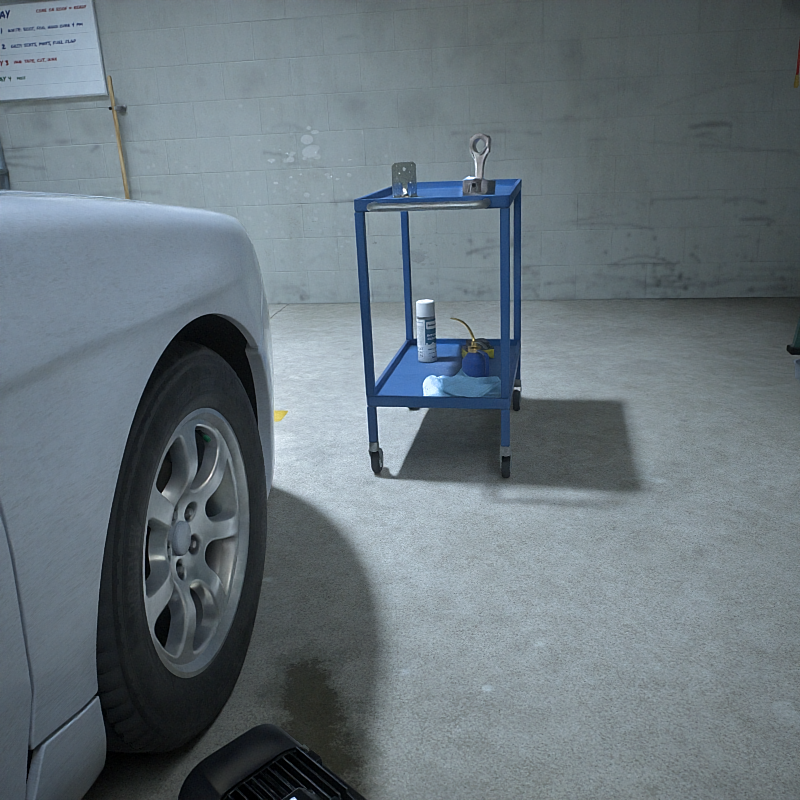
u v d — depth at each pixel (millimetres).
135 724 1092
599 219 4399
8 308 796
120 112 4584
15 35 4506
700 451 2402
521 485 2235
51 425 855
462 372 2381
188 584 1340
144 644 1087
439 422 2748
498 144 4343
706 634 1547
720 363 3253
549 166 4343
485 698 1404
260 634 1618
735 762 1233
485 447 2514
